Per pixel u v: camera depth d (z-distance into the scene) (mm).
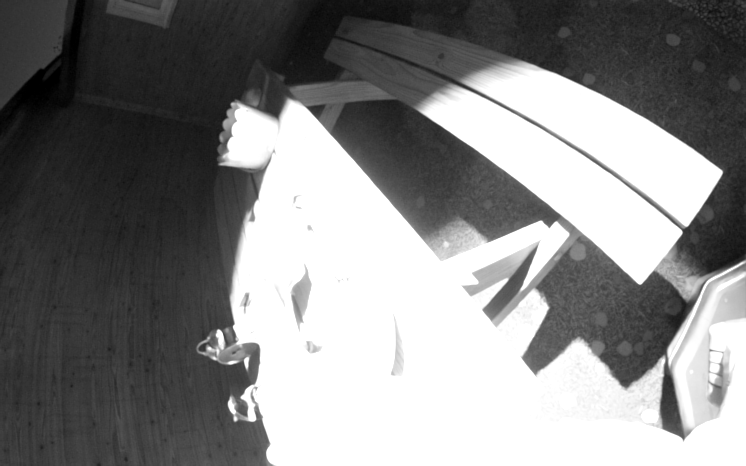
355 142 1759
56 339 1075
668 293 600
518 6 988
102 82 2122
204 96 2913
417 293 339
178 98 2767
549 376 833
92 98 2171
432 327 318
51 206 1432
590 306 771
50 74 1587
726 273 389
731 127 462
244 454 1438
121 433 1061
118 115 2342
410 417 103
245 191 911
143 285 1698
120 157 2117
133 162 2194
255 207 809
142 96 2511
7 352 792
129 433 1092
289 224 616
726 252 482
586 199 454
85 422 951
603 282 750
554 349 837
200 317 1856
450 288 321
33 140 1492
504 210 1027
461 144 1189
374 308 383
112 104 2355
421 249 365
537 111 529
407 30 842
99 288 1454
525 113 549
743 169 444
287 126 691
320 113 1290
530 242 528
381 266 389
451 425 95
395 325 360
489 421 95
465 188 1160
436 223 1256
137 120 2490
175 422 1313
